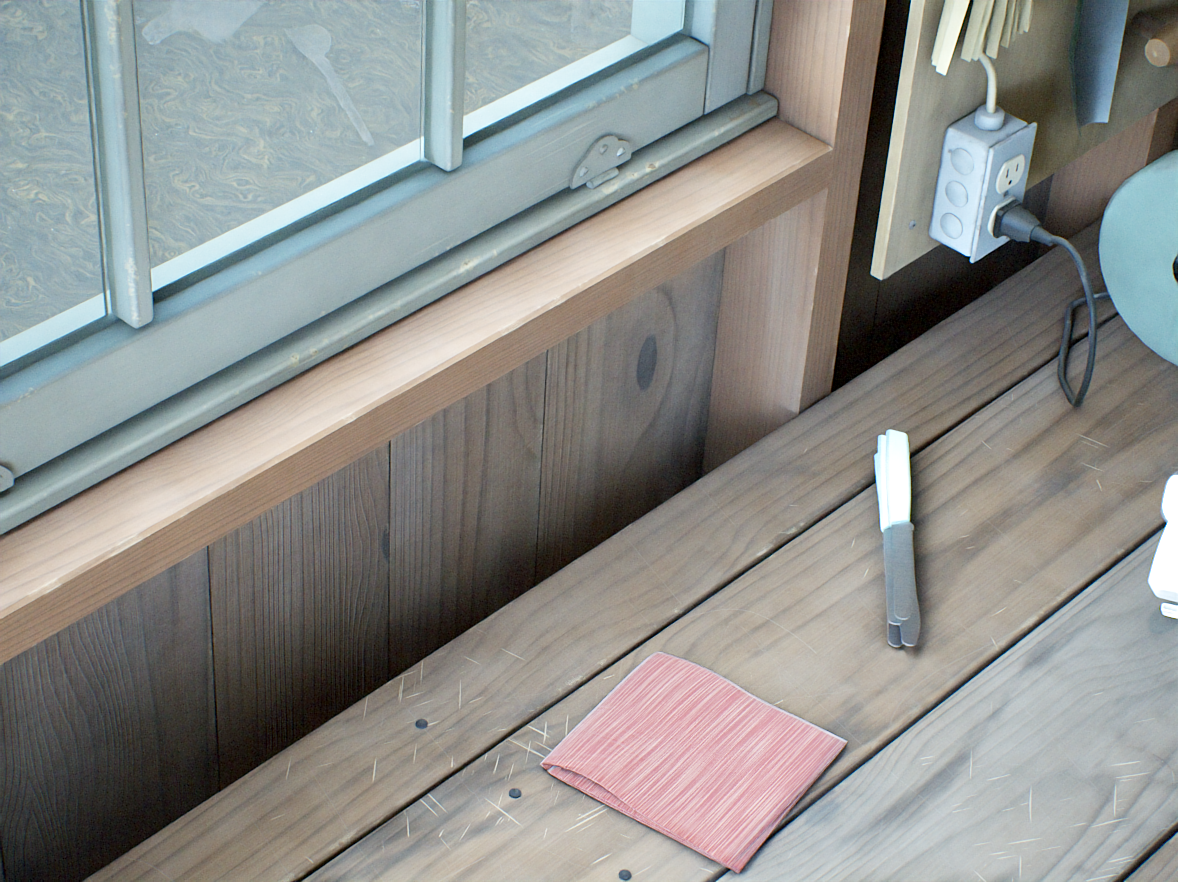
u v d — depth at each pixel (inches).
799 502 79.05
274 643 73.76
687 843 67.77
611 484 83.34
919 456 81.10
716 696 71.84
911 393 83.58
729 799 68.90
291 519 71.57
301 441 64.45
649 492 85.38
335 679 76.92
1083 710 72.70
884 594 76.01
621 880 66.91
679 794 68.95
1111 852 68.61
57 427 61.58
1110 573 77.28
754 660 73.54
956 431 82.18
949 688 73.16
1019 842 68.70
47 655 66.64
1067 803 69.90
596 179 72.73
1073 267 89.61
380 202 67.13
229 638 72.07
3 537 61.10
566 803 68.89
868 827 68.82
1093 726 72.23
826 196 77.57
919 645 74.39
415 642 79.20
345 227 66.16
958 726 71.94
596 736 70.21
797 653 73.86
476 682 72.24
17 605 59.43
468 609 80.54
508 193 70.37
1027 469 80.88
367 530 74.51
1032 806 69.74
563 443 80.05
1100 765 71.07
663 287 80.05
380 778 69.23
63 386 61.06
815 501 79.12
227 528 63.71
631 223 72.70
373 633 77.26
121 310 62.19
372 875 66.59
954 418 82.71
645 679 72.23
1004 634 74.95
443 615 79.64
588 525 83.49
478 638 73.62
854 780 70.12
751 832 68.06
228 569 70.54
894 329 92.75
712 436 86.17
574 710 71.60
